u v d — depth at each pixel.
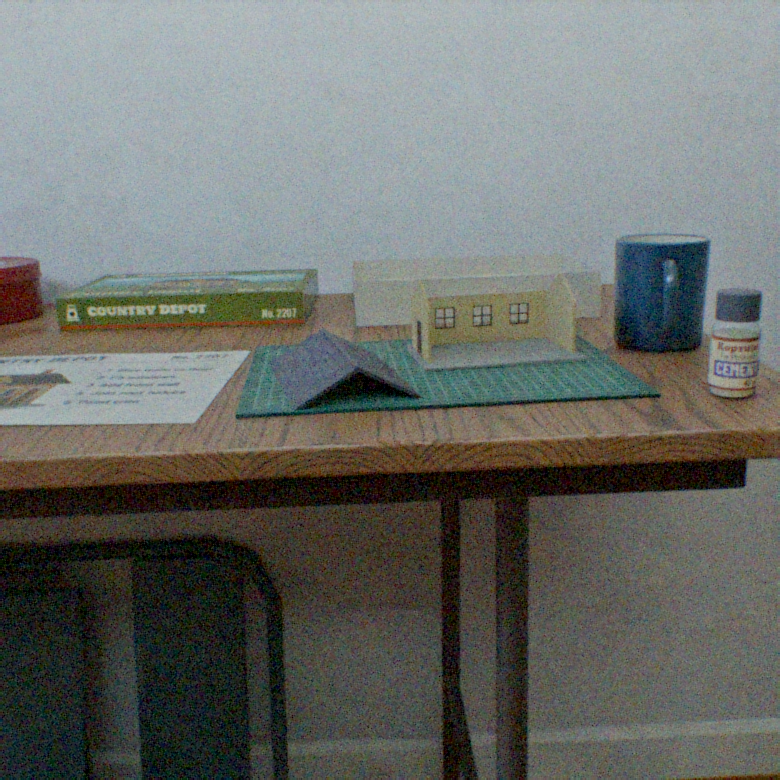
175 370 0.754
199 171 1.100
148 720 1.215
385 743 1.325
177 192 1.106
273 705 1.223
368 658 1.293
